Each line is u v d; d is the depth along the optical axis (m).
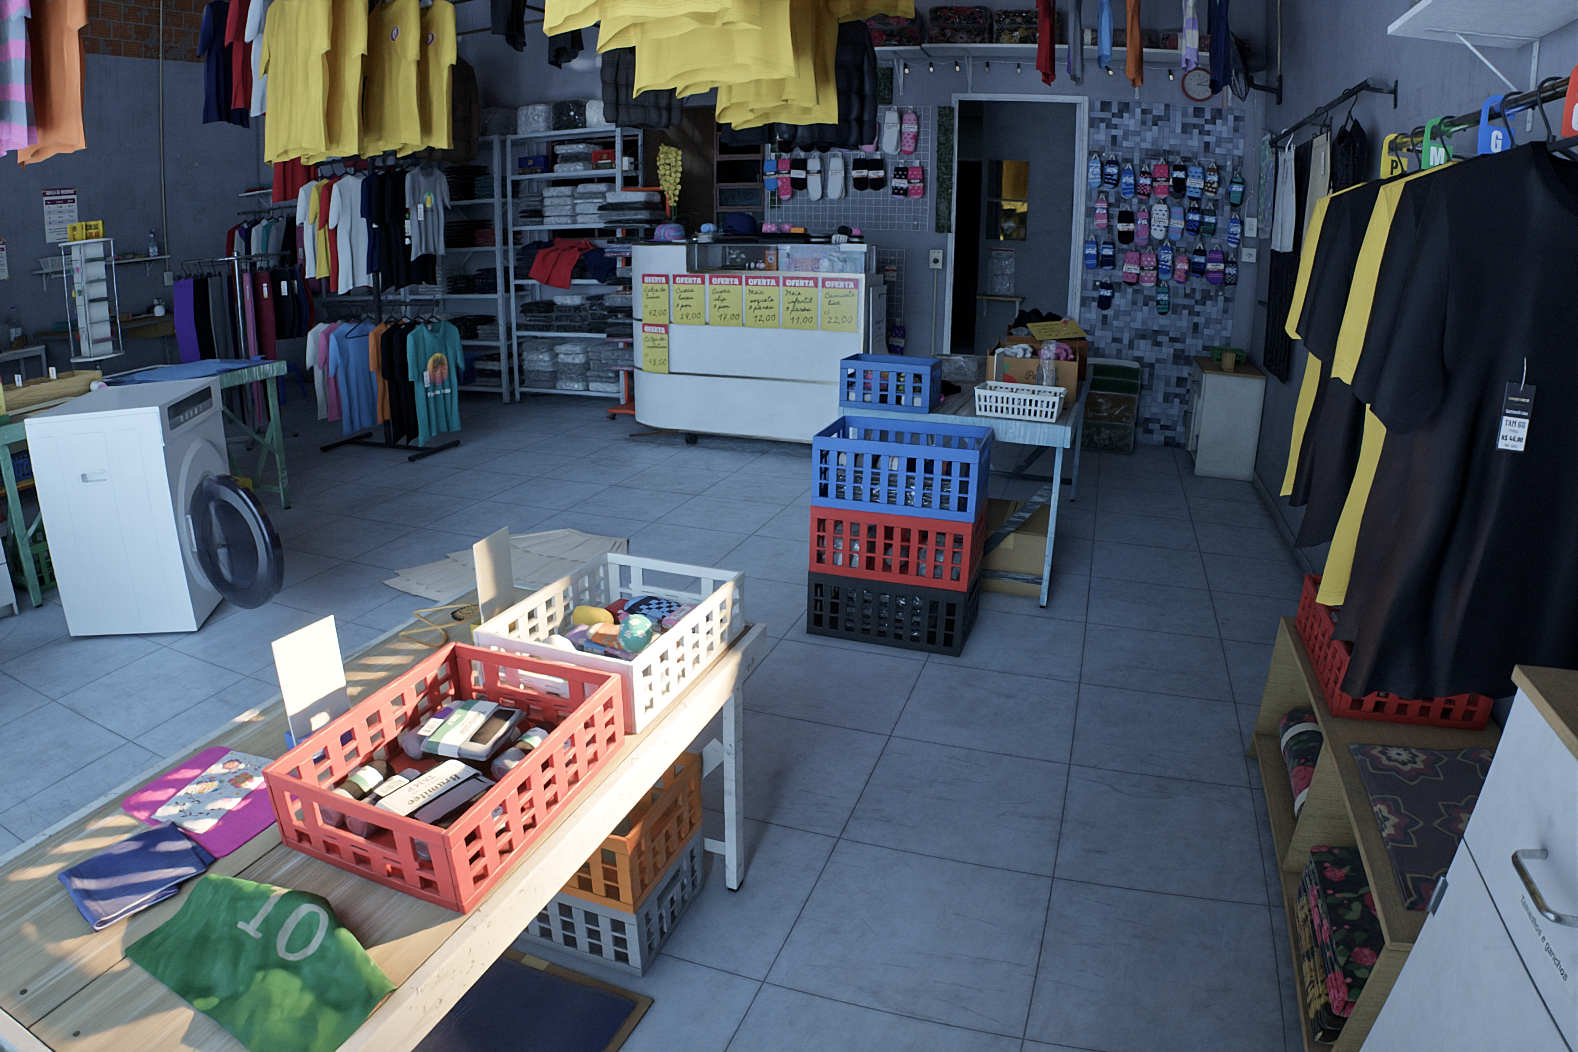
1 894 0.782
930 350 5.815
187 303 4.962
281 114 3.123
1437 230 0.875
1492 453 0.926
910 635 2.733
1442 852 1.103
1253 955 1.444
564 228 6.421
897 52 5.126
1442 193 0.866
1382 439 1.217
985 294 6.782
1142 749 2.171
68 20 2.038
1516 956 0.620
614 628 1.448
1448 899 0.784
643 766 1.187
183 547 2.650
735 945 1.552
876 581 2.721
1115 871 1.723
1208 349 5.196
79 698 2.233
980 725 2.312
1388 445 1.126
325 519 3.913
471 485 4.464
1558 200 0.806
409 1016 0.746
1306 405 1.749
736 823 1.642
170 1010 0.680
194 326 5.029
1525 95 0.972
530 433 5.610
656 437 5.502
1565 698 0.673
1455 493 0.942
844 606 2.784
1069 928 1.570
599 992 1.406
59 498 2.465
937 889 1.700
